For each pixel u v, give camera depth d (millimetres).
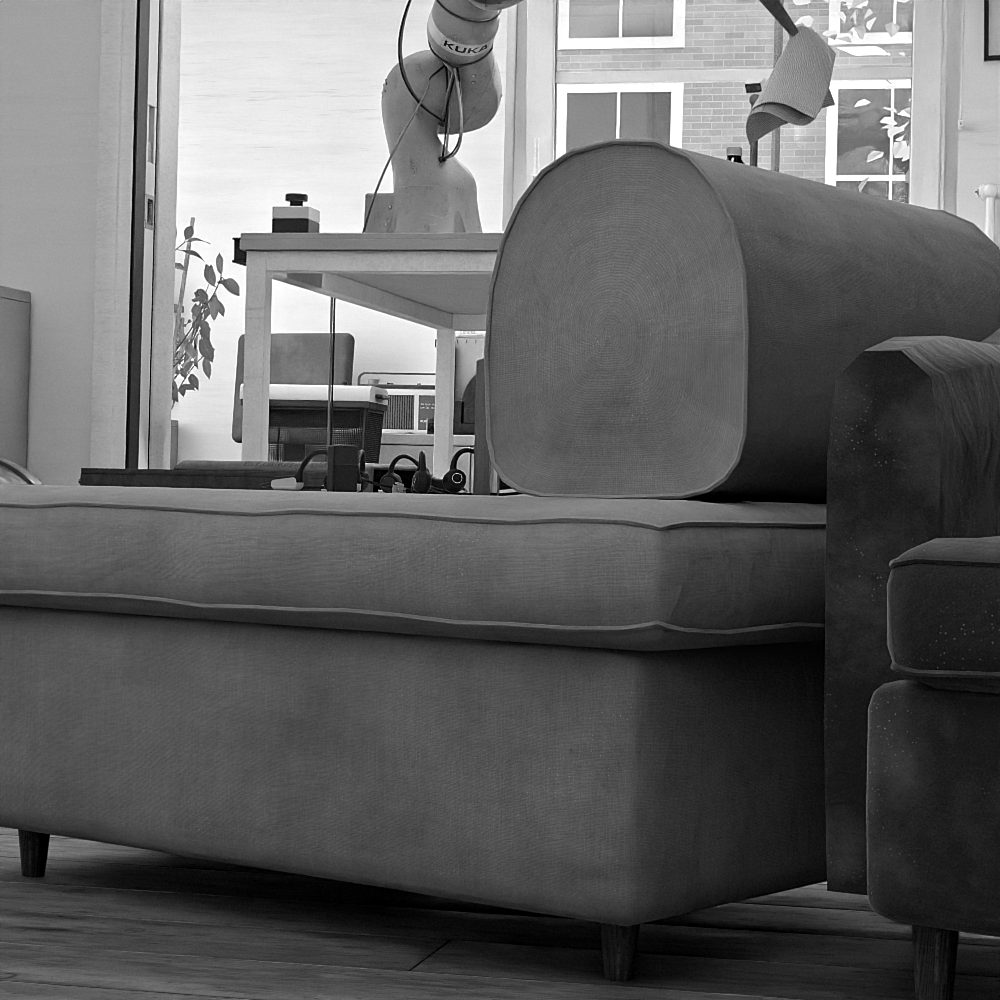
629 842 2078
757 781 2224
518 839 2146
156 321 4406
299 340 7121
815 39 4354
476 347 6590
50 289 4326
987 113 6815
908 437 2054
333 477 2693
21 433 4297
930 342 2111
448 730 2198
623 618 2036
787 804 2269
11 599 2545
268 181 7298
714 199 2168
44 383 4328
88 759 2497
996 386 2132
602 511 2062
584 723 2102
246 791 2356
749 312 2150
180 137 7363
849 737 2077
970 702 1876
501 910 2516
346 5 7245
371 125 7225
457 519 2150
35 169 4334
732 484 2182
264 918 2436
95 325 4289
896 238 2426
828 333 2263
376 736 2250
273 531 2285
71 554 2460
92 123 4310
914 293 2414
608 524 2047
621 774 2080
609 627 2045
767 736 2237
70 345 4317
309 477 3568
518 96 7257
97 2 4309
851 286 2306
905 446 2055
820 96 4307
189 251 4624
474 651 2185
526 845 2140
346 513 2233
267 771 2340
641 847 2082
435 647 2213
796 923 2483
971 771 1870
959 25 6962
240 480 3650
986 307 2543
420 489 2815
